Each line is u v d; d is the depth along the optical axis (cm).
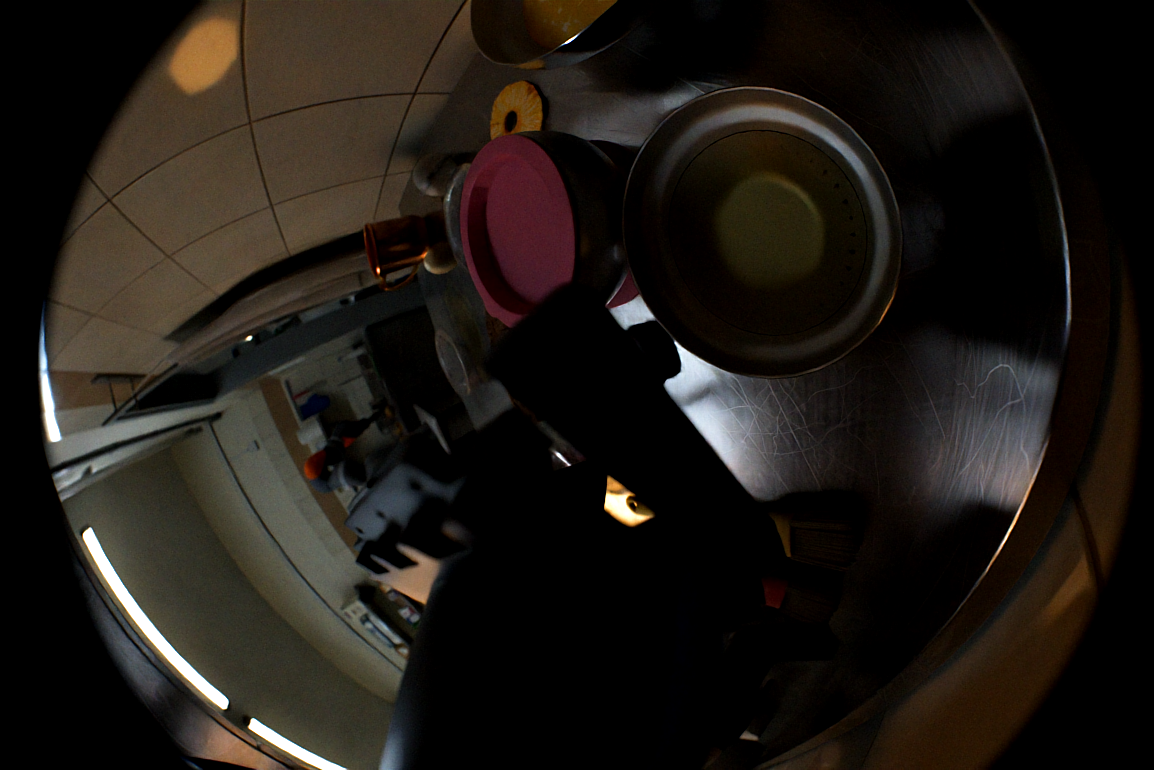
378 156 31.8
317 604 176.7
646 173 12.6
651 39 10.7
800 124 7.6
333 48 9.9
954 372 8.4
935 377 9.3
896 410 11.4
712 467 5.9
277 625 130.4
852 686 10.4
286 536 169.6
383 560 5.2
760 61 8.4
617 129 15.6
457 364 48.0
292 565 166.6
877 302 8.5
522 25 11.8
